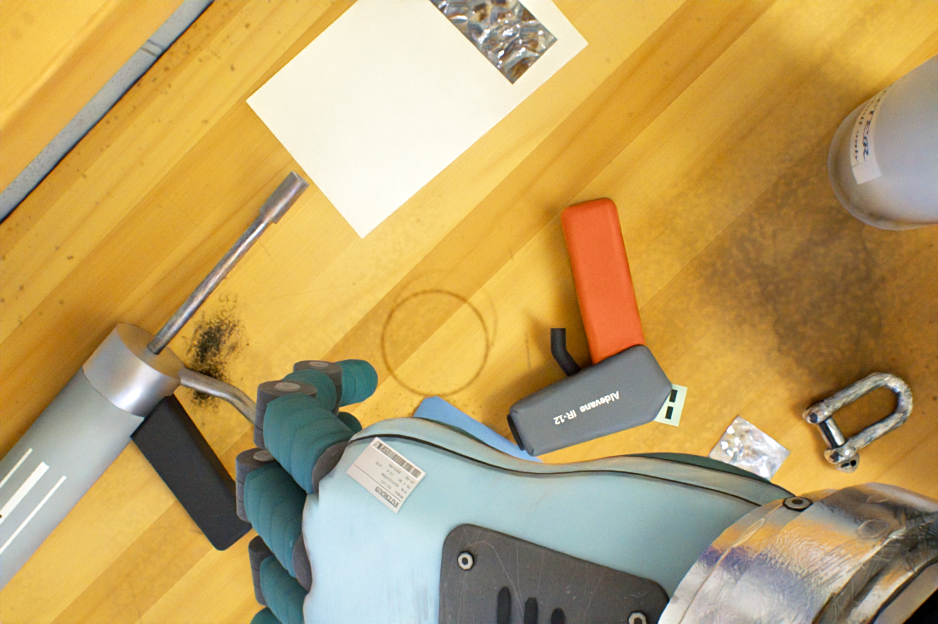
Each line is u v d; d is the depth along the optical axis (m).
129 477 0.722
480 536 0.164
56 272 0.722
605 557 0.154
